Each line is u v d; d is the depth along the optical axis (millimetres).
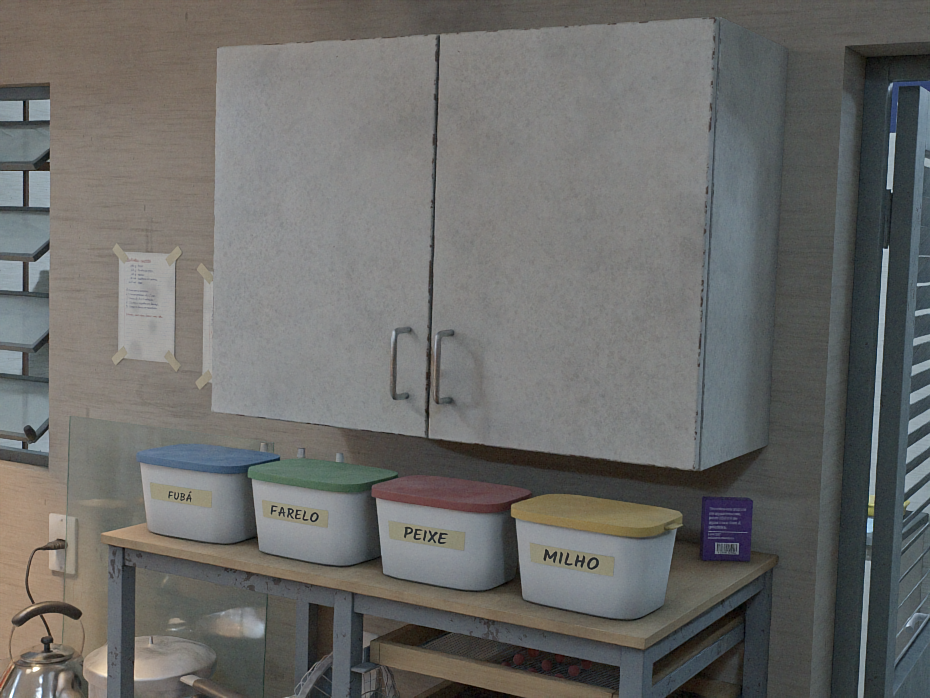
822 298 1904
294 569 1779
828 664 2029
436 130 1871
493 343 1837
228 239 2068
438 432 1891
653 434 1723
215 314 2090
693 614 1652
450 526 1687
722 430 1774
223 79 2055
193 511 1912
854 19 1859
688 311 1689
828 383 1918
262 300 2041
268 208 2024
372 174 1924
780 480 1951
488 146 1823
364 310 1944
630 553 1566
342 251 1959
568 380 1781
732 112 1721
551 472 2143
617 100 1722
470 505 1667
